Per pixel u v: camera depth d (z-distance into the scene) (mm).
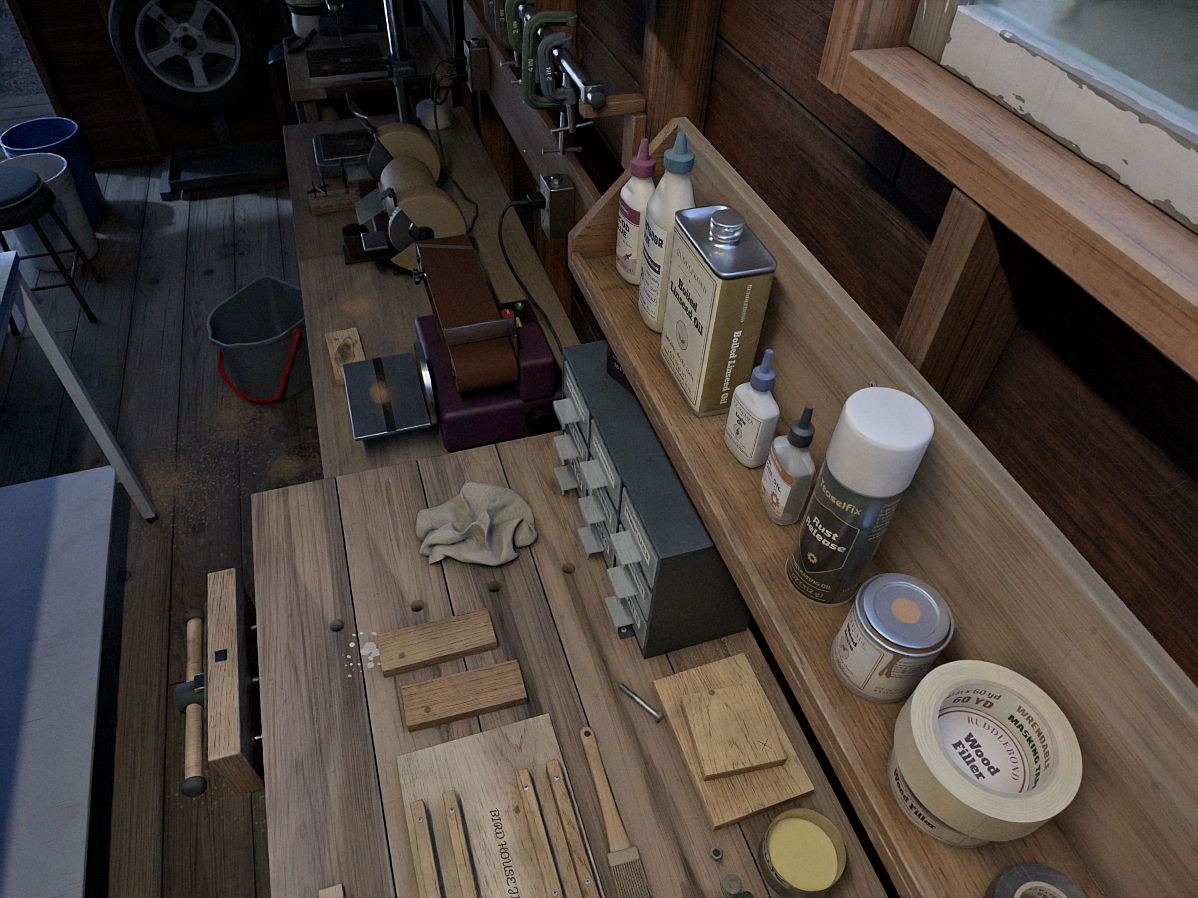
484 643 1036
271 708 982
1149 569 571
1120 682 483
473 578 1127
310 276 1789
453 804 871
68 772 1563
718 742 936
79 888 1420
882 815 547
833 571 645
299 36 2533
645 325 943
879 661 584
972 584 601
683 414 840
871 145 775
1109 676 491
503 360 1309
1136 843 494
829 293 709
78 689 1686
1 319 1531
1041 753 525
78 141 3211
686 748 949
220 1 3128
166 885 1633
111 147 3731
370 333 1656
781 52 890
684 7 981
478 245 1900
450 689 990
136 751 1825
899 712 616
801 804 926
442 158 2020
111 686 1933
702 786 918
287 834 881
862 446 548
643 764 952
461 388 1306
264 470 2440
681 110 1081
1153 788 474
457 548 1138
